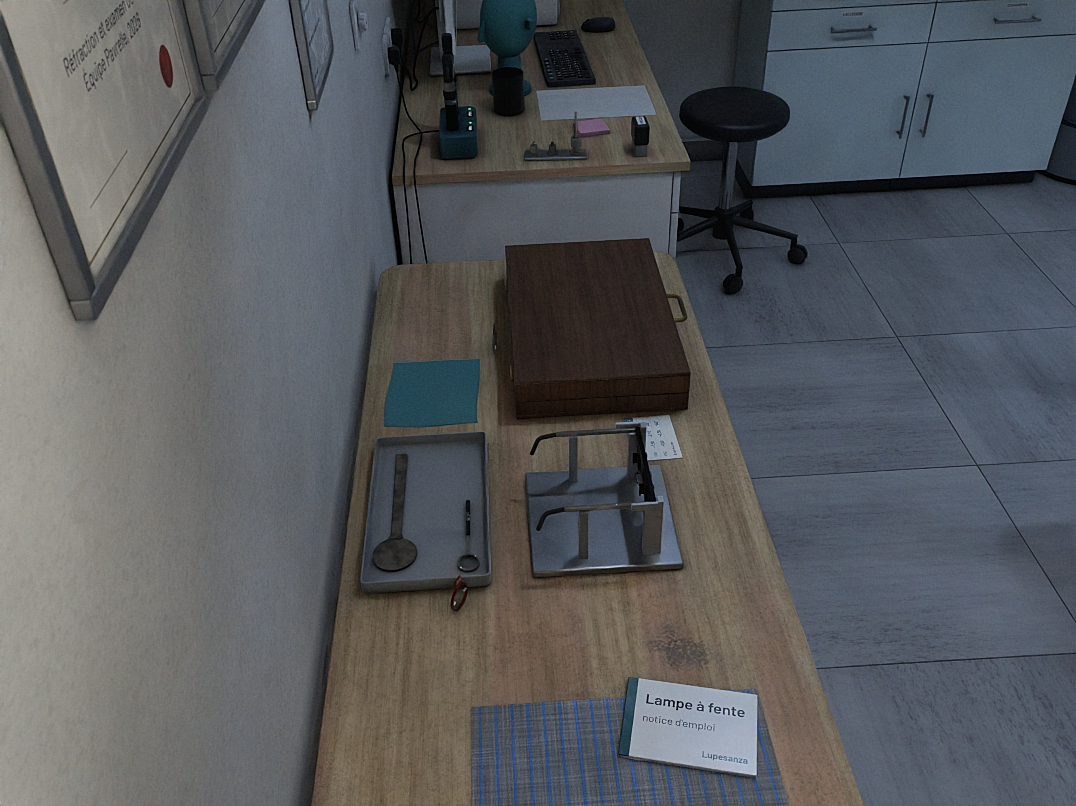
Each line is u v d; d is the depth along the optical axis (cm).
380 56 236.6
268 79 114.3
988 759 192.5
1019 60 349.7
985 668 209.0
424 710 117.1
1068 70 352.9
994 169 374.1
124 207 65.3
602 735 113.6
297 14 130.1
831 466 259.9
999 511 245.3
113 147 64.0
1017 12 339.6
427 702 117.9
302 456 120.6
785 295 326.6
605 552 134.6
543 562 133.4
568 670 121.0
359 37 192.0
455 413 161.4
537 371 157.4
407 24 325.5
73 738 55.7
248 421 96.5
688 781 108.8
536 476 147.1
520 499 145.0
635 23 376.4
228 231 93.3
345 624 127.6
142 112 69.7
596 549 135.1
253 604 94.6
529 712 116.2
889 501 249.0
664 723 113.9
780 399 282.9
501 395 165.0
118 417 64.5
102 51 63.3
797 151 364.9
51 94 55.5
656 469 147.6
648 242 189.5
